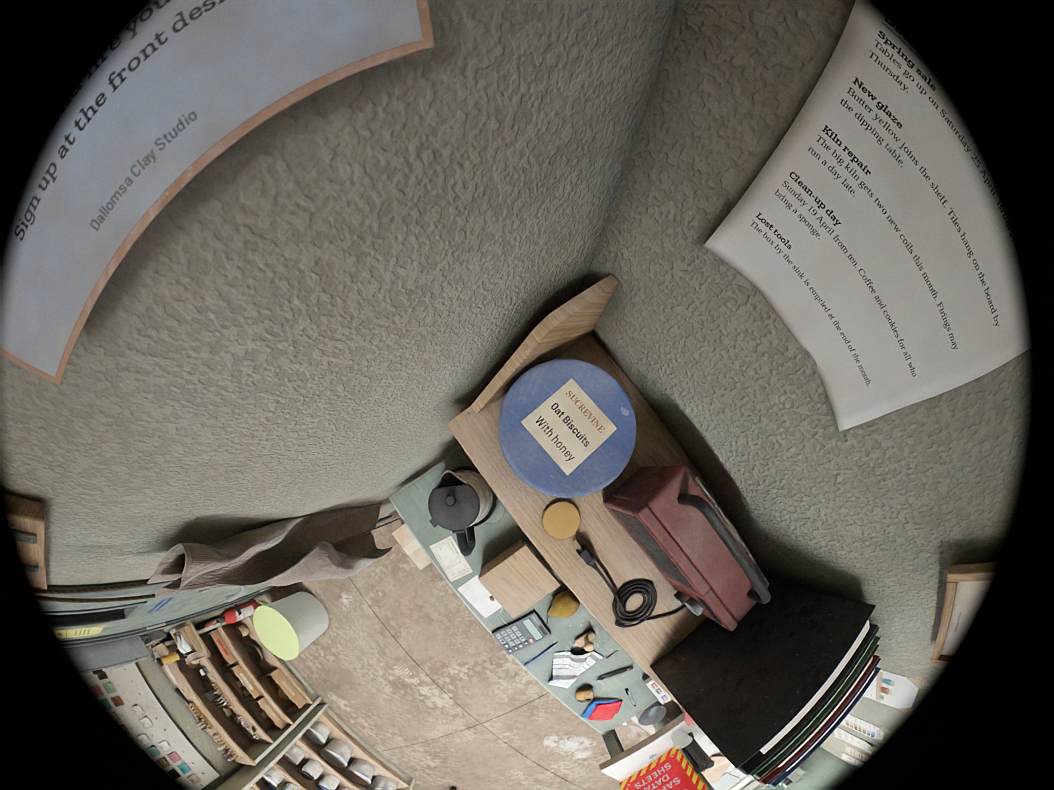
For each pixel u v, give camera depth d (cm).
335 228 13.8
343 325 20.6
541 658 68.9
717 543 29.4
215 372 14.3
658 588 40.2
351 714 104.8
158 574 16.4
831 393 17.4
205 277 9.8
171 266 7.8
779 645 20.7
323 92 7.3
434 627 131.6
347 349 23.2
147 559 17.8
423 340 30.3
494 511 83.1
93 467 7.3
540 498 45.1
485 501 70.2
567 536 42.7
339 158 10.6
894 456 11.8
